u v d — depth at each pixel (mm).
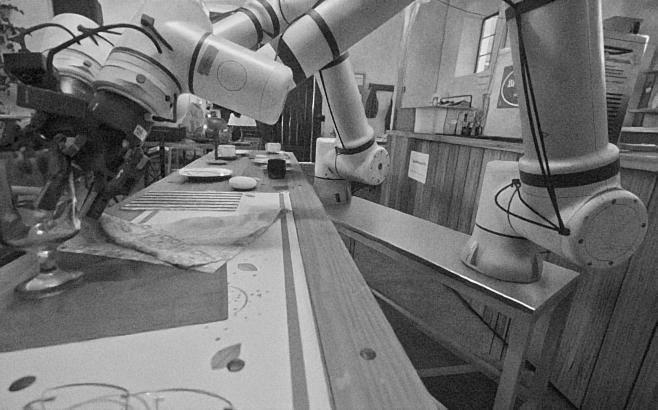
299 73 613
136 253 479
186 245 512
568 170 543
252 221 657
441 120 2204
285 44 587
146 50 421
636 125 2911
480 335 1538
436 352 1401
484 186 810
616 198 538
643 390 920
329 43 595
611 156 531
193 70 450
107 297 366
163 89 437
